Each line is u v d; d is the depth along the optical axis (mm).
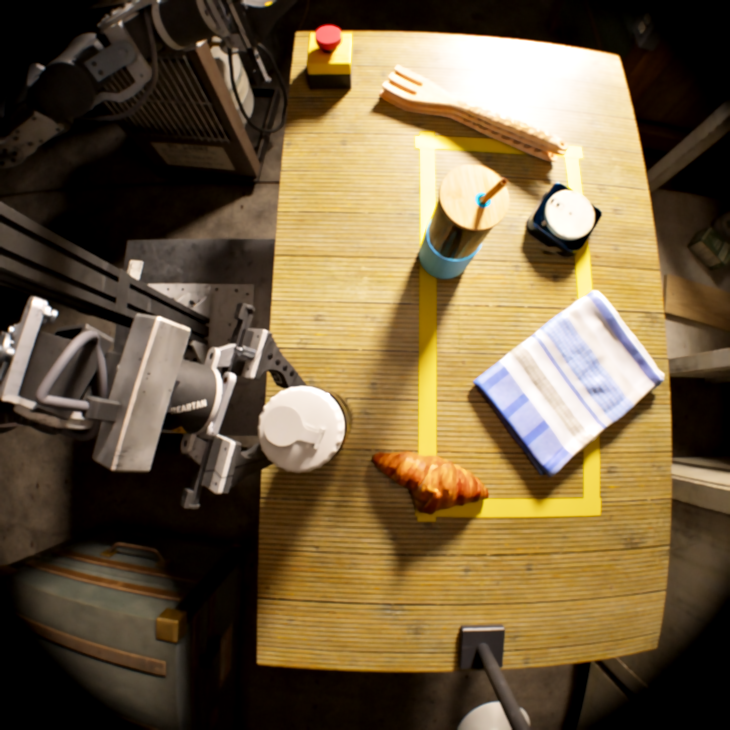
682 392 1282
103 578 841
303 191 578
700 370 882
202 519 1243
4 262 326
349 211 573
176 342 225
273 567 506
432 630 493
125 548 1050
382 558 507
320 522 514
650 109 1159
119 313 520
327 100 600
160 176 1412
